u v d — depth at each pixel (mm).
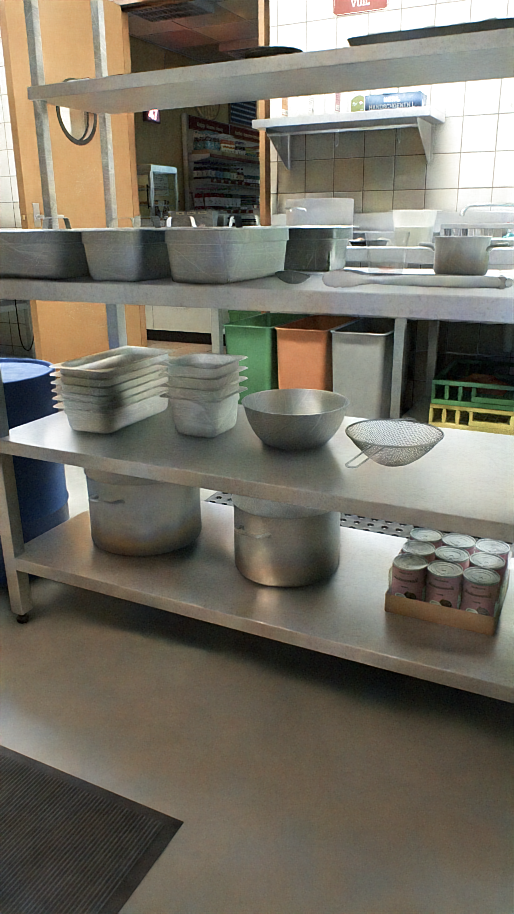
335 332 2839
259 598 1570
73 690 1577
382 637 1417
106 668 1655
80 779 1320
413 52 1267
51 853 1161
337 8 3113
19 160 3117
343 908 1065
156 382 1818
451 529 1222
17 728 1458
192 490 1797
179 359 1686
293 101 3325
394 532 2342
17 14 2981
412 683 1589
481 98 2969
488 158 3026
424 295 1095
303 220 2790
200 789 1296
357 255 2664
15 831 1203
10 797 1276
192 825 1218
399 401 2803
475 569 1461
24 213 3192
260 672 1635
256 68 1401
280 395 1696
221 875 1123
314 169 3377
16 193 4218
